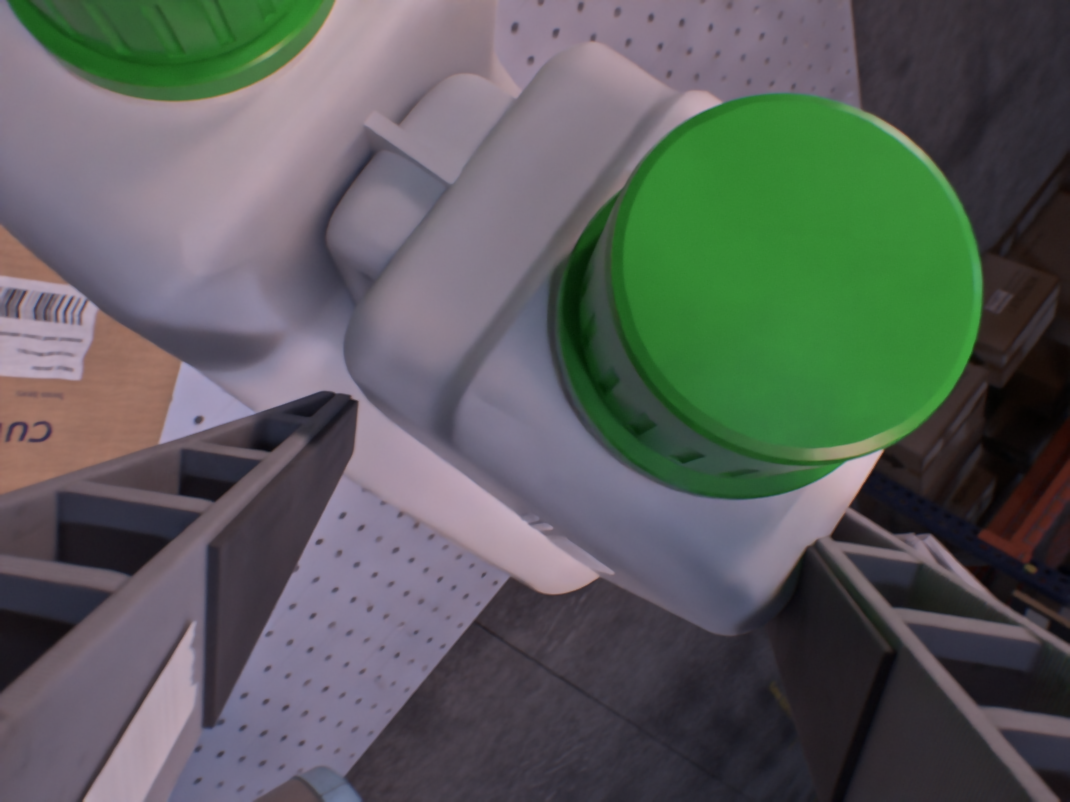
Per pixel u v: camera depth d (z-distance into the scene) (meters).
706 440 0.062
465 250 0.087
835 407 0.062
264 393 0.123
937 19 2.413
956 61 2.618
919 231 0.064
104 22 0.072
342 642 0.678
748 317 0.062
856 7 2.107
